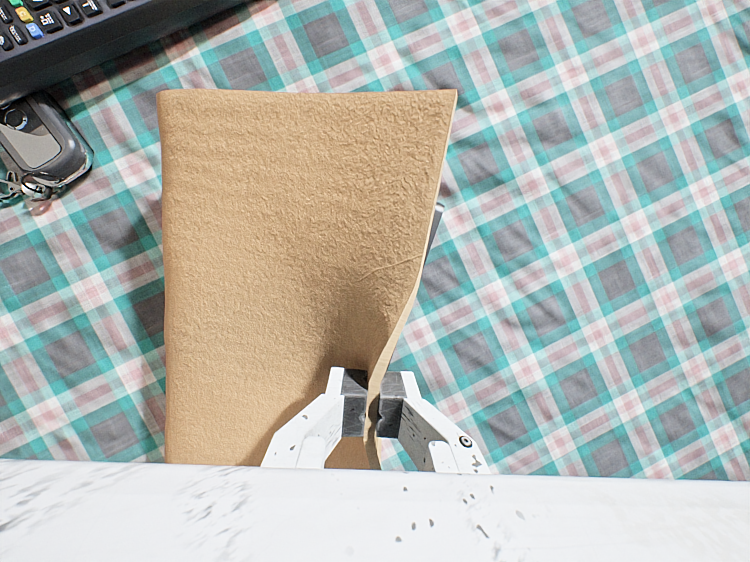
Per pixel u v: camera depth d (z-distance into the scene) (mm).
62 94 150
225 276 105
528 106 168
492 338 170
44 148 138
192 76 154
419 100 72
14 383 152
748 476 185
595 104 171
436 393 169
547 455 175
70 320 153
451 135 166
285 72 158
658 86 174
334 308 98
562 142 171
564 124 170
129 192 154
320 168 86
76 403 154
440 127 71
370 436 87
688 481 53
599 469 178
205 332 110
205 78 155
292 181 90
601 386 176
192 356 113
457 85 165
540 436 174
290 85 158
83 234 153
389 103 75
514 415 173
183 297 111
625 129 173
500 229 169
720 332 181
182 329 112
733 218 180
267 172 92
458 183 167
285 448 58
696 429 182
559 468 176
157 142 154
